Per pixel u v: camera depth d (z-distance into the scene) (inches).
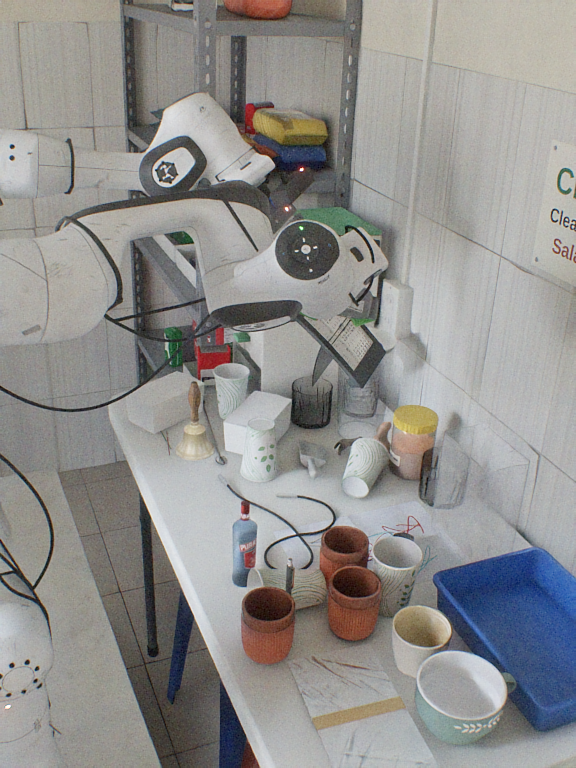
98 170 54.71
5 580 37.63
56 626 55.87
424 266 68.01
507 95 54.91
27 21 90.22
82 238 33.66
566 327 52.89
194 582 53.32
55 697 50.39
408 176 68.32
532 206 54.23
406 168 68.43
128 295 108.79
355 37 72.18
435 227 65.61
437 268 66.20
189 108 50.37
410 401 73.43
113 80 96.40
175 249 92.29
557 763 41.75
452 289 64.60
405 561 51.67
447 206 63.59
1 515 63.55
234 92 101.61
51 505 68.31
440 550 57.20
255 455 63.26
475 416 64.14
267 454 63.32
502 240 57.80
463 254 62.51
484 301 60.84
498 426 61.40
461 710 44.20
